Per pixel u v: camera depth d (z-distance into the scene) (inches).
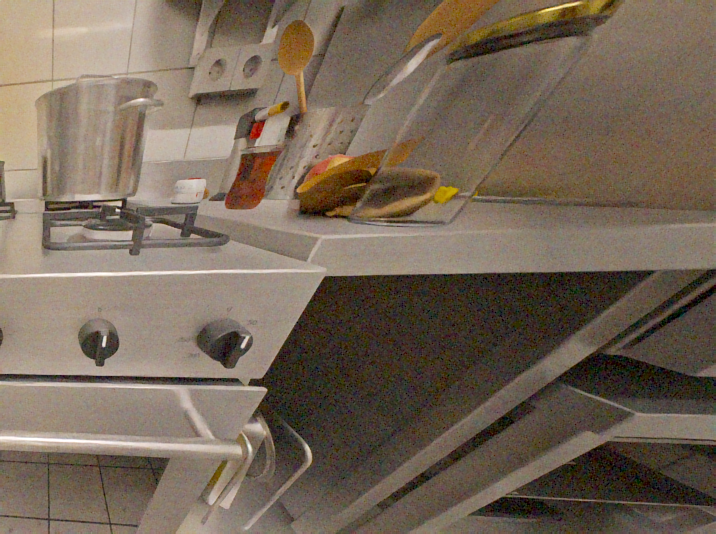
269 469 24.13
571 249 8.79
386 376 18.47
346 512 20.48
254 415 25.09
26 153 30.73
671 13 10.71
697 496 19.28
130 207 30.25
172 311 10.02
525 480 14.49
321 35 23.99
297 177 21.24
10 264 11.10
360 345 20.01
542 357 12.32
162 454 10.27
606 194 11.94
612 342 11.79
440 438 15.51
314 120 19.56
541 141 13.51
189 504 16.41
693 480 22.04
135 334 10.71
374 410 19.13
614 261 8.87
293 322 9.84
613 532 23.88
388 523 19.40
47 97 19.97
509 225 9.22
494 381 13.64
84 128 19.40
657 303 10.56
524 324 12.79
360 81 21.33
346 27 22.36
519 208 12.41
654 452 23.46
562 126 12.96
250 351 10.68
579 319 11.47
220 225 14.60
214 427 12.49
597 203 12.13
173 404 11.91
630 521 21.40
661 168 10.87
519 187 14.13
